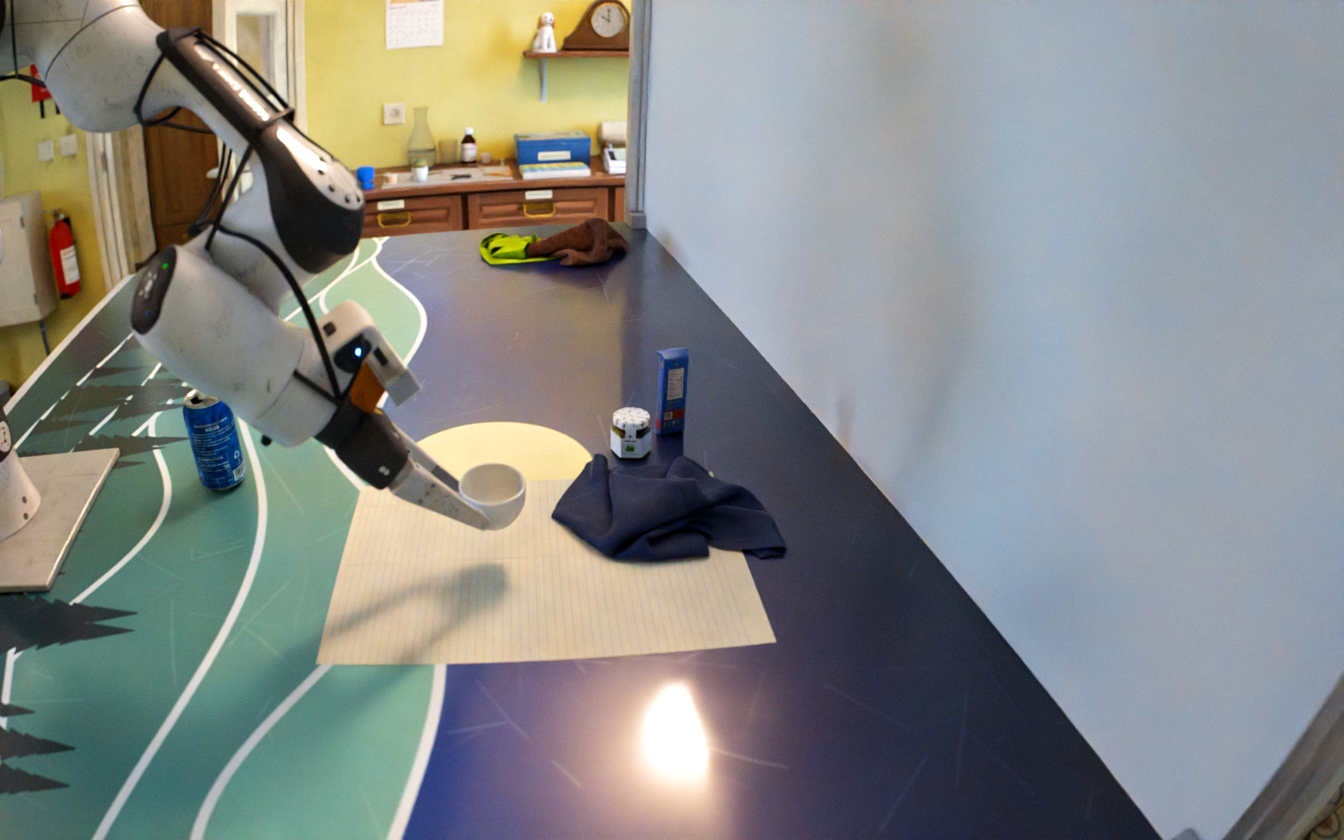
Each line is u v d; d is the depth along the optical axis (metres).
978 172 0.703
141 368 1.169
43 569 0.682
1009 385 0.698
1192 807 0.468
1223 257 0.442
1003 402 0.709
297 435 0.585
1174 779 0.491
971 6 0.662
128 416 1.021
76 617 0.645
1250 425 0.433
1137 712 0.540
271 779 0.530
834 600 0.776
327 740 0.576
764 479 0.970
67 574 0.699
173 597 0.699
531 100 2.823
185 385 1.120
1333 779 0.314
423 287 1.532
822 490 0.953
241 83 0.537
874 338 0.939
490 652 0.689
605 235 1.691
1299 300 0.383
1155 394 0.521
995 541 0.735
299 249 0.555
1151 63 0.470
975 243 0.724
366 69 2.595
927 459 0.848
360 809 0.521
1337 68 0.317
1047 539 0.657
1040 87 0.596
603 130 2.833
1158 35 0.456
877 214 0.898
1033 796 0.552
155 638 0.644
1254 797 0.409
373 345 0.602
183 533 0.794
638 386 1.178
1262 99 0.382
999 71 0.644
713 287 1.503
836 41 0.930
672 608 0.758
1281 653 0.403
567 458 0.993
